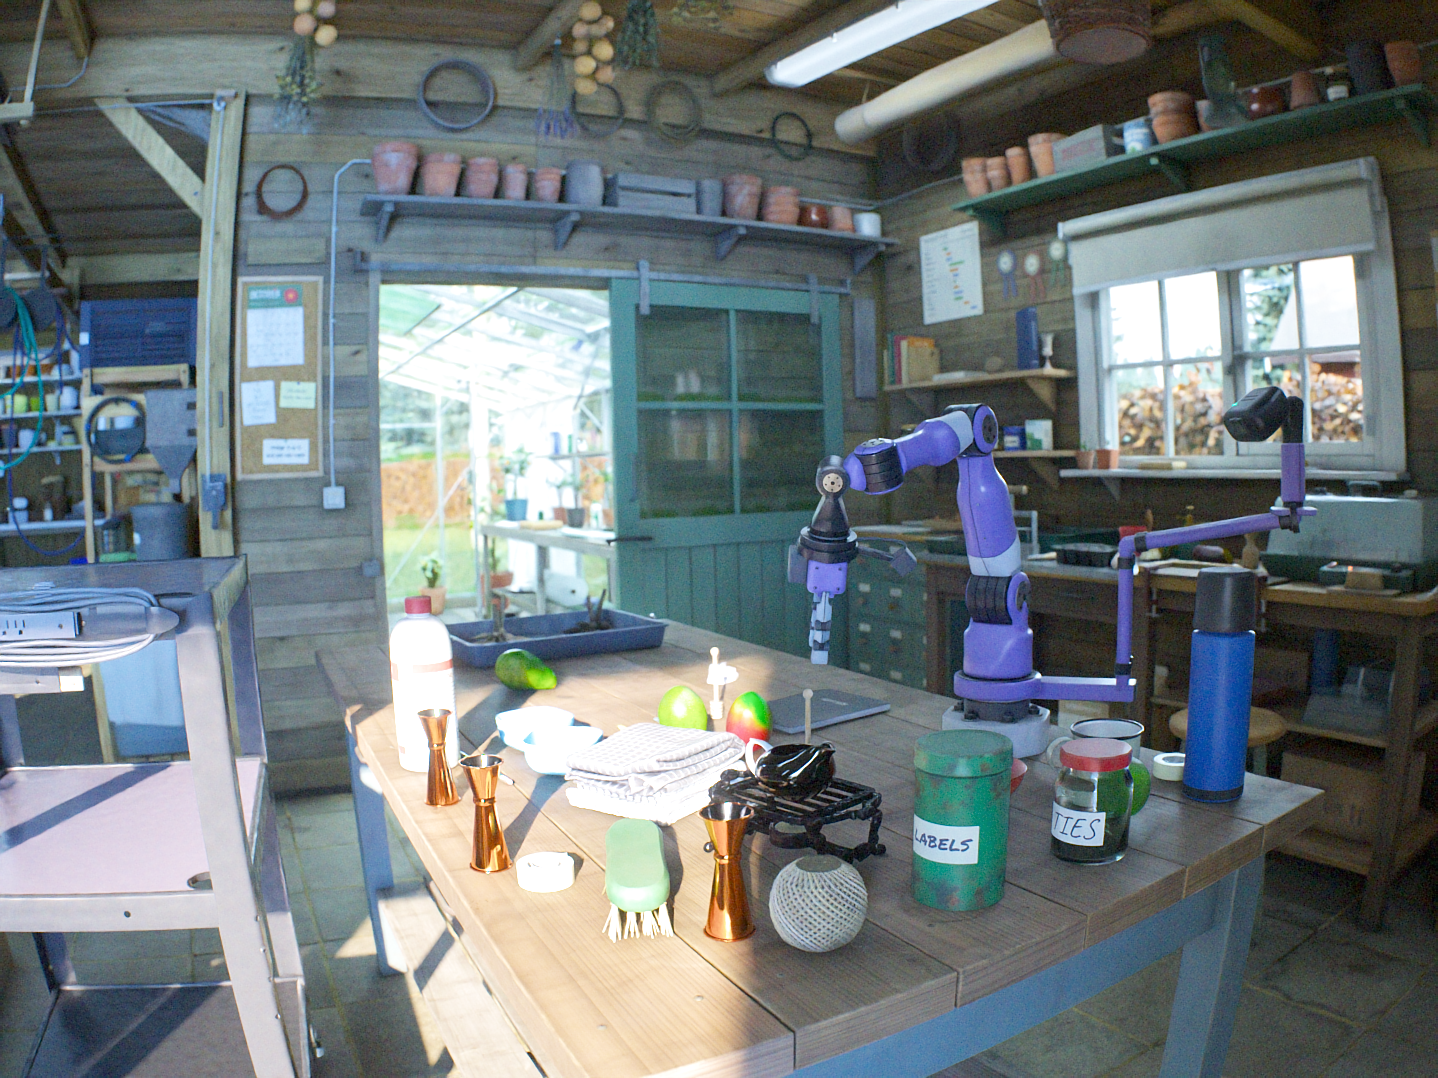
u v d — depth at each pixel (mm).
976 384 3967
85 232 4832
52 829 1215
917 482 4452
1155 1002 1849
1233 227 2789
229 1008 1548
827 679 1778
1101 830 862
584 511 6629
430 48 3457
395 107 3454
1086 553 2874
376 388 3497
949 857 803
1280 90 2499
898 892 852
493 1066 1394
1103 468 3334
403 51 3406
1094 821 863
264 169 3229
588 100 3791
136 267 5401
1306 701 2429
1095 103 3308
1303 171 2536
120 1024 1411
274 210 3250
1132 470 3198
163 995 1551
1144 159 2966
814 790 921
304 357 3349
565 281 3837
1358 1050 1475
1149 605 2594
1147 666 2654
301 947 2203
